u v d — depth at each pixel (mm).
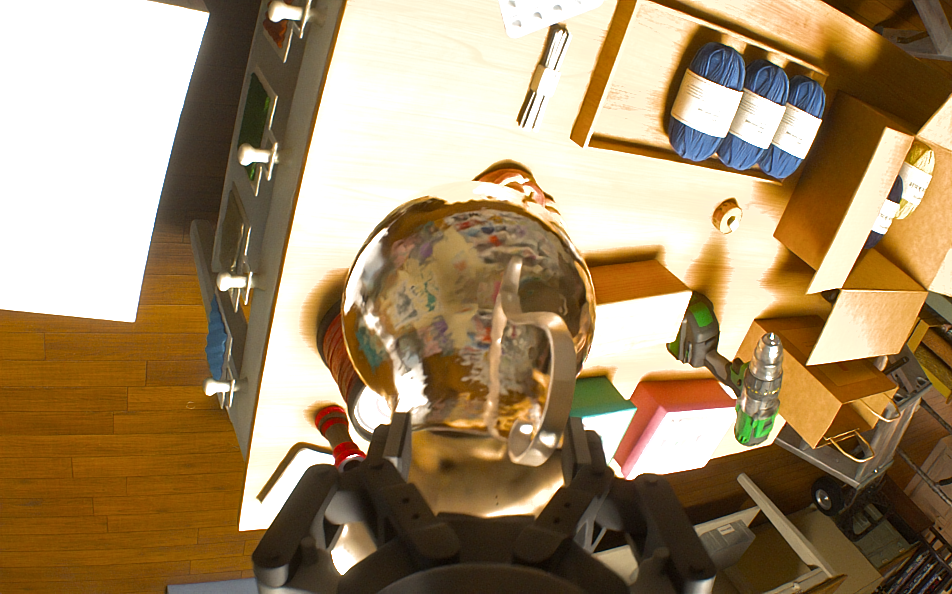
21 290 731
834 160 1055
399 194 820
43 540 1862
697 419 1213
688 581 197
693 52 876
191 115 1433
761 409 1011
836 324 1088
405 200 412
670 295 983
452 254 361
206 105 1436
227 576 2286
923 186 1176
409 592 165
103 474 1832
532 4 751
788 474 3877
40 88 629
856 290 1070
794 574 3739
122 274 782
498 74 787
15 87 615
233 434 1955
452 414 303
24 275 724
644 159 907
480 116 807
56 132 661
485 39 756
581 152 896
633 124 901
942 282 1230
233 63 1412
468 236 365
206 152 1494
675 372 1257
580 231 969
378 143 773
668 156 939
